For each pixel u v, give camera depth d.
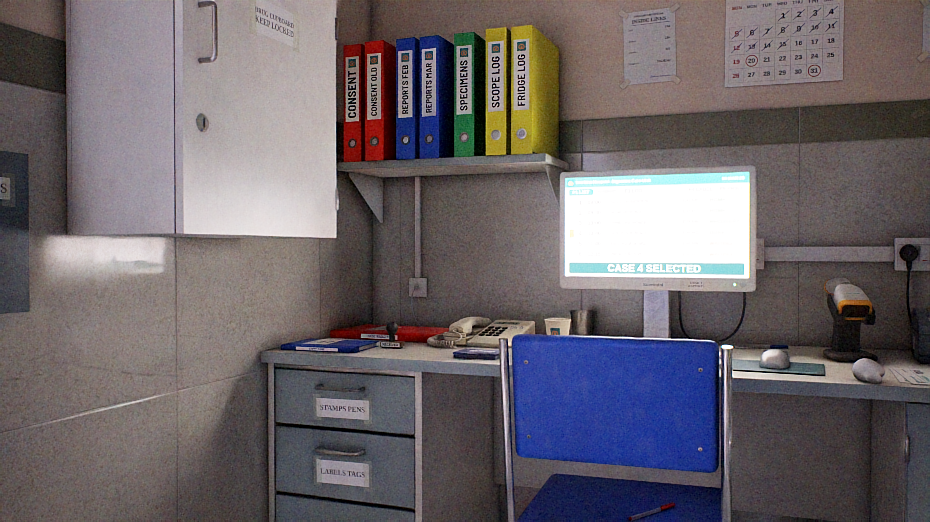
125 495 1.611
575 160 2.364
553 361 1.493
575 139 2.363
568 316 2.378
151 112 1.396
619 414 1.471
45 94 1.428
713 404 1.417
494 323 2.270
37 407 1.416
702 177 2.045
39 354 1.419
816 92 2.131
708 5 2.228
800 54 2.140
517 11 2.428
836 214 2.112
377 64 2.278
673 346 1.421
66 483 1.475
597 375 1.472
